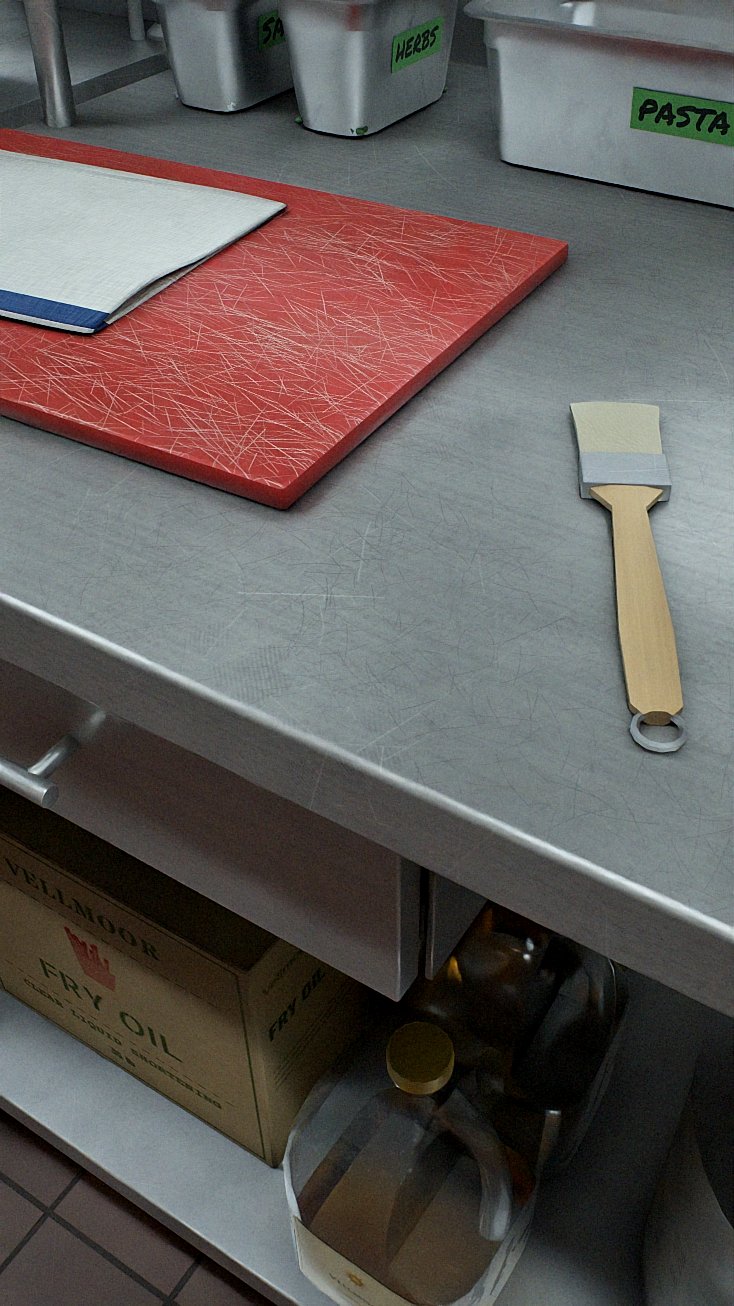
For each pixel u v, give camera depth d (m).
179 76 0.919
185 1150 1.001
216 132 0.893
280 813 0.502
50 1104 1.034
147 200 0.732
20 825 0.899
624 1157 0.989
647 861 0.365
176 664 0.437
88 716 0.548
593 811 0.380
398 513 0.508
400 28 0.841
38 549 0.493
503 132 0.810
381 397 0.558
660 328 0.635
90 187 0.752
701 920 0.349
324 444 0.527
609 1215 0.953
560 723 0.411
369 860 0.485
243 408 0.553
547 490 0.519
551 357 0.612
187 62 0.905
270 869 0.535
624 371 0.600
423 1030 0.759
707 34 0.833
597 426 0.543
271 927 0.567
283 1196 0.970
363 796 0.407
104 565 0.483
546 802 0.383
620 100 0.749
